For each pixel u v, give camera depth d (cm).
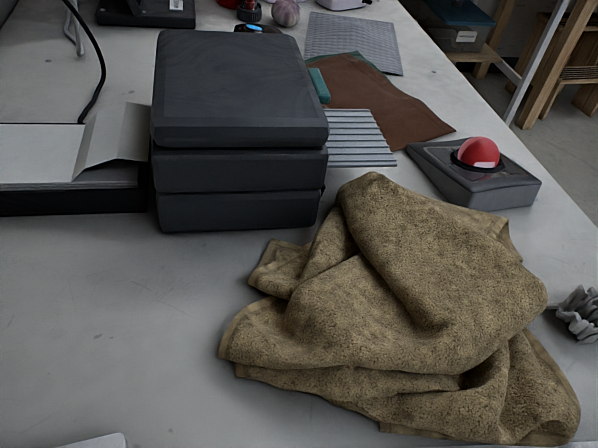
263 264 44.6
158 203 43.1
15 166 46.3
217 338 38.9
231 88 42.9
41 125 51.6
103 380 35.3
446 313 35.1
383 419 34.1
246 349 35.4
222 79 43.9
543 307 38.2
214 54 47.5
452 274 38.8
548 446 35.0
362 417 35.4
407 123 64.9
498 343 35.7
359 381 33.9
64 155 48.4
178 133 38.4
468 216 47.6
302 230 49.1
